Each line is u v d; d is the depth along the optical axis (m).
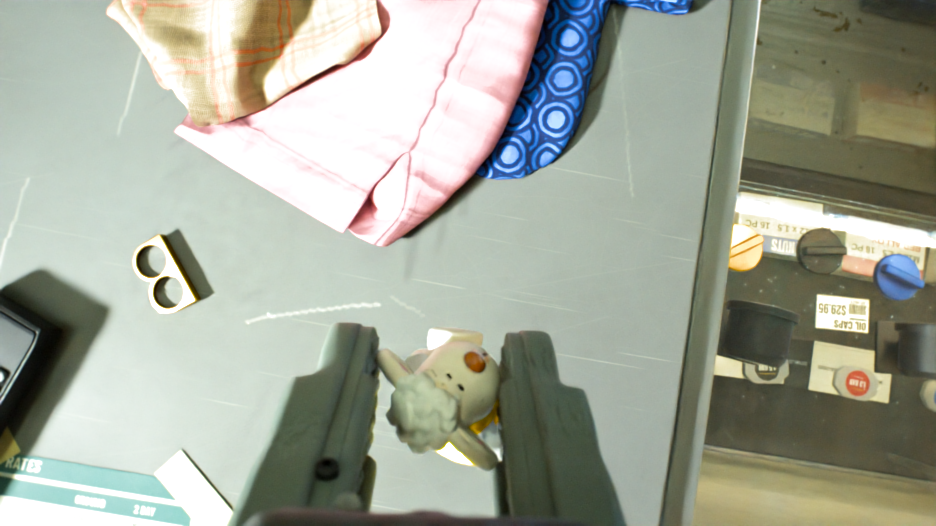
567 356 0.311
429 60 0.298
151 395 0.305
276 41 0.314
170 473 0.300
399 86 0.302
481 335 0.179
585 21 0.316
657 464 0.307
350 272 0.313
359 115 0.308
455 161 0.304
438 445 0.124
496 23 0.297
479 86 0.299
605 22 0.330
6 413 0.291
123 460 0.301
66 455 0.301
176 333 0.308
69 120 0.318
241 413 0.305
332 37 0.308
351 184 0.306
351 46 0.299
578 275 0.315
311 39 0.312
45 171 0.315
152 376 0.306
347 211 0.305
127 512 0.298
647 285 0.316
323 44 0.308
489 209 0.318
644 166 0.322
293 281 0.312
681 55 0.329
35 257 0.310
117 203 0.314
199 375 0.306
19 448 0.300
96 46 0.322
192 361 0.307
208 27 0.305
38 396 0.303
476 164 0.307
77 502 0.298
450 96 0.300
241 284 0.311
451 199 0.318
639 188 0.321
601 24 0.319
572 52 0.315
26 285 0.309
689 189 0.321
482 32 0.297
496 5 0.298
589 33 0.316
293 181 0.313
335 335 0.133
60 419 0.302
